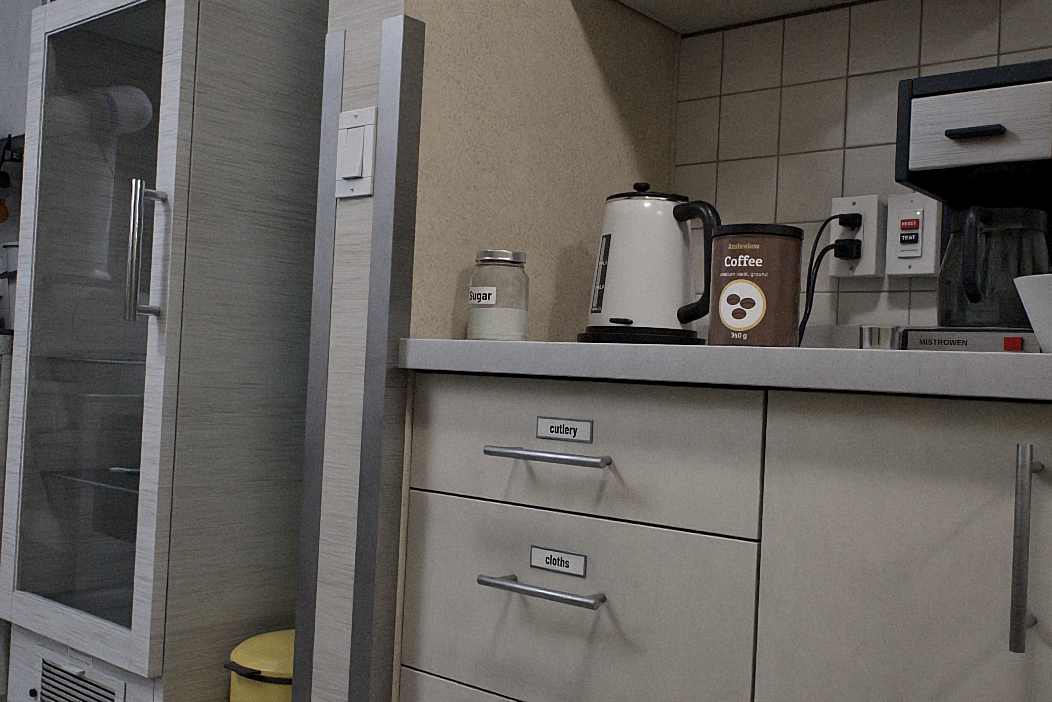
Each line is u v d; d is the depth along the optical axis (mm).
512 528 1255
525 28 1526
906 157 1222
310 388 1426
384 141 1354
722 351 1052
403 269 1353
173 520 1843
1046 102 1120
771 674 1035
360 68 1393
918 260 1513
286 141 2007
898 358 939
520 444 1253
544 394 1233
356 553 1352
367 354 1356
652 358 1105
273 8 1977
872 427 982
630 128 1735
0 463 2198
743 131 1748
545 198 1571
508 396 1269
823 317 1644
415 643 1350
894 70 1591
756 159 1730
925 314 1543
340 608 1369
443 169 1405
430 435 1350
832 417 1007
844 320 1622
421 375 1365
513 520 1255
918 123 1206
